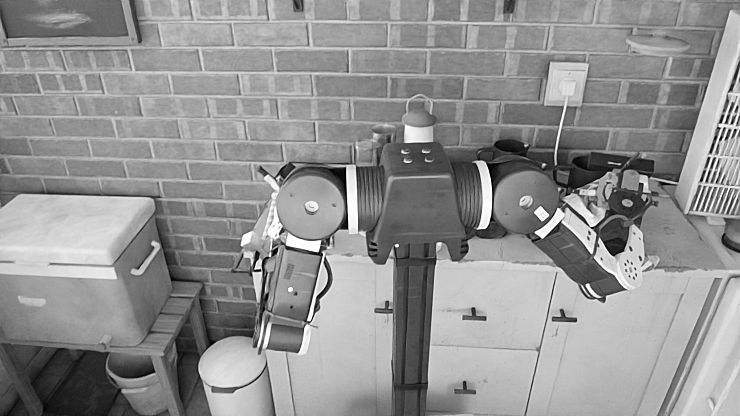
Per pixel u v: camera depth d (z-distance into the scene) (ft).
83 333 5.154
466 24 4.488
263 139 5.207
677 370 4.496
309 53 4.729
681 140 4.824
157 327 5.450
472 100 4.829
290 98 4.974
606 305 4.056
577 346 4.299
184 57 4.848
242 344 5.481
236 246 5.917
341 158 5.239
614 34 4.407
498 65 4.632
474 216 2.513
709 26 4.298
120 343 5.184
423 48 4.628
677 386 4.486
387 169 2.442
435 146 2.604
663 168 4.983
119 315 4.989
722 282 3.892
